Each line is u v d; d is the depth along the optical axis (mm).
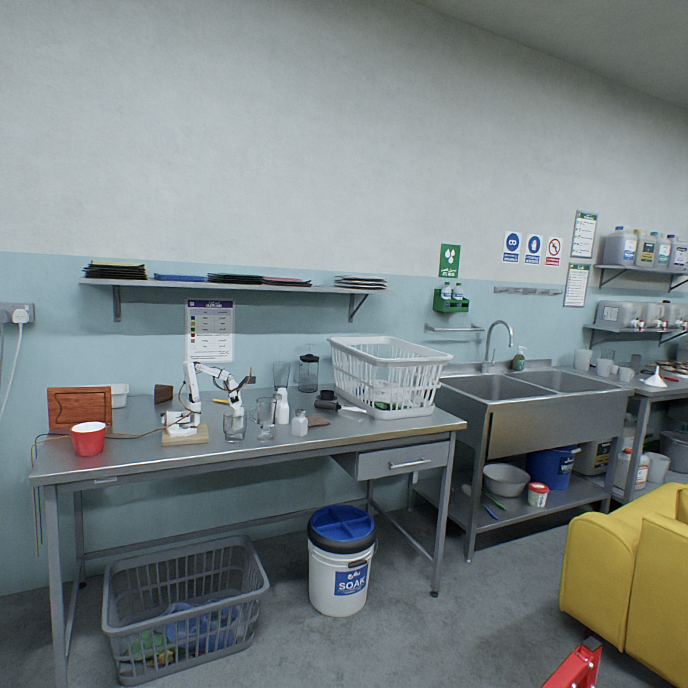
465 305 2692
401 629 1892
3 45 1621
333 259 2347
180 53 1871
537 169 2860
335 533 1949
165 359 2065
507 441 2291
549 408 2390
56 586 1350
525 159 2801
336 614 1932
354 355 2004
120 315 1946
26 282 1779
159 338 2037
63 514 1992
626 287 3485
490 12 2333
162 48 1840
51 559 1330
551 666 1755
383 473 1825
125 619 1813
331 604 1924
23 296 1783
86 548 2061
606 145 3100
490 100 2604
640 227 3427
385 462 1820
